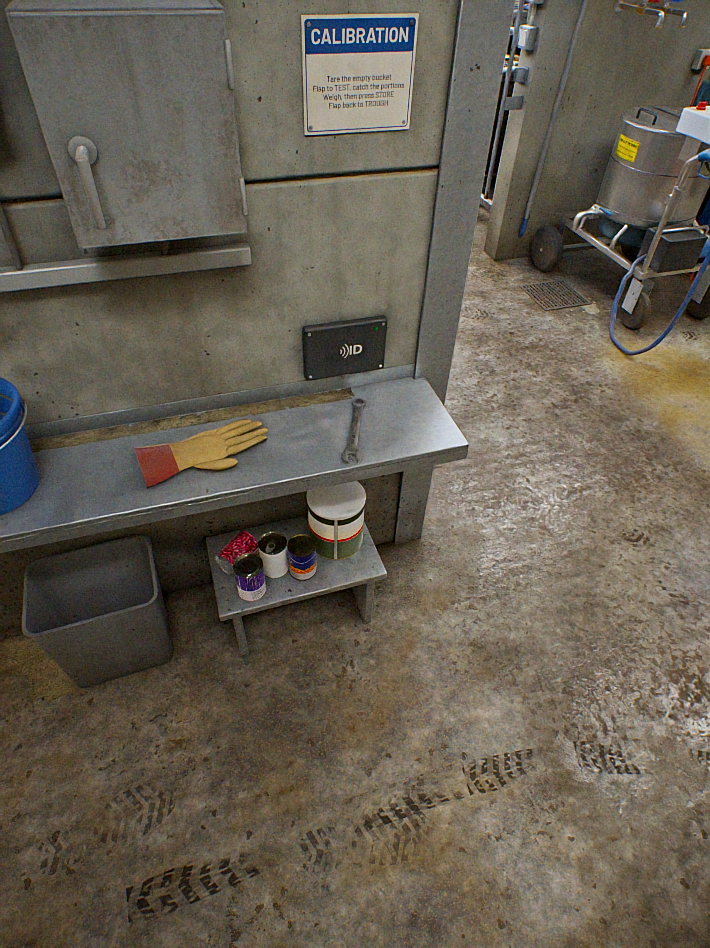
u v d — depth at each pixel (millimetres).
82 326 1138
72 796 1393
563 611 1791
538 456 2297
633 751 1496
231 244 1106
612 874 1304
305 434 1309
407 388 1442
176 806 1383
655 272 2815
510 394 2586
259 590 1478
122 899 1252
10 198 956
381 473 1277
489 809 1393
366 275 1245
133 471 1213
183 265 1084
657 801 1413
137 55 758
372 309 1308
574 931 1229
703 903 1269
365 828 1358
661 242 2738
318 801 1397
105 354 1193
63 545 1529
